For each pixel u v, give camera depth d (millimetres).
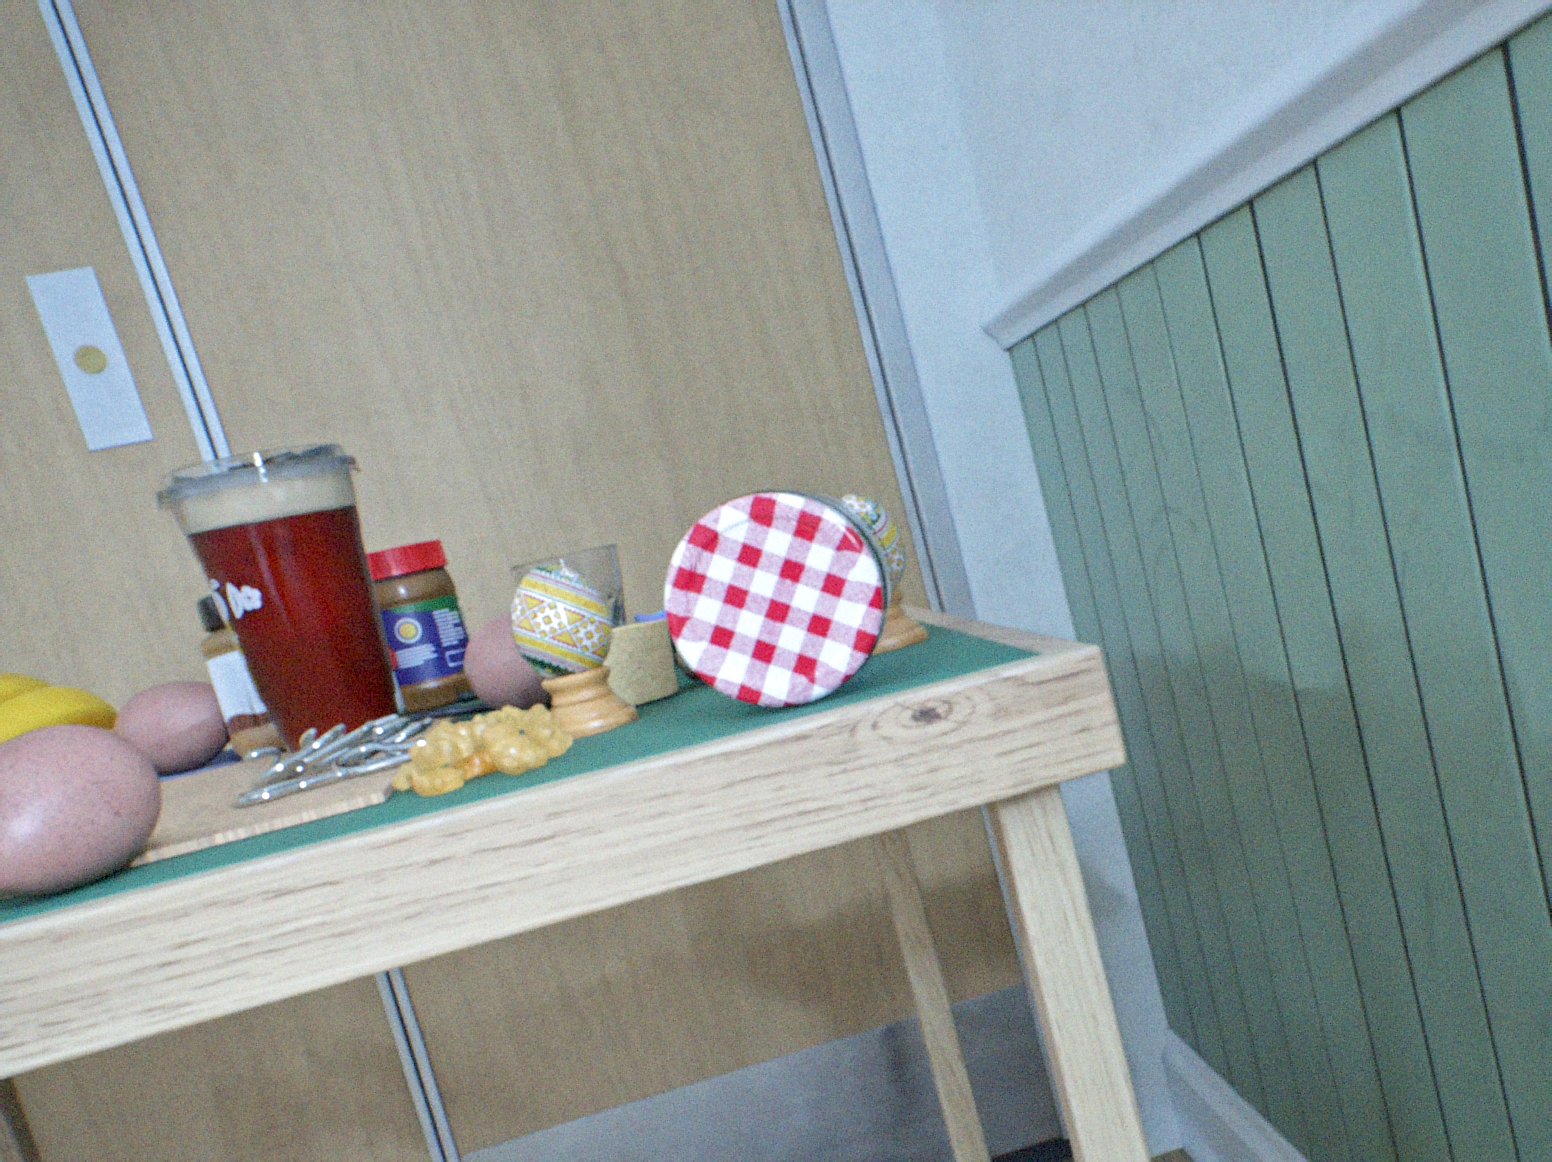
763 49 1603
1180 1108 1732
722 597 628
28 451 1506
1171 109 1056
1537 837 819
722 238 1613
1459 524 809
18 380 1498
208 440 1533
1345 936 1133
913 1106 1750
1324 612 1011
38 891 584
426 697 1172
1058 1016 654
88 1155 1580
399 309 1557
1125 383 1283
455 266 1564
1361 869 1067
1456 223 740
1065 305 1365
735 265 1618
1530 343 707
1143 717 1505
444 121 1549
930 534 1662
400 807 623
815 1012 1717
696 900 1677
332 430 1556
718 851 593
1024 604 1671
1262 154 895
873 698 620
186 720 1036
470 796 606
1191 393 1139
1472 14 669
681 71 1589
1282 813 1190
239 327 1530
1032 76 1332
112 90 1490
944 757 608
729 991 1695
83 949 552
